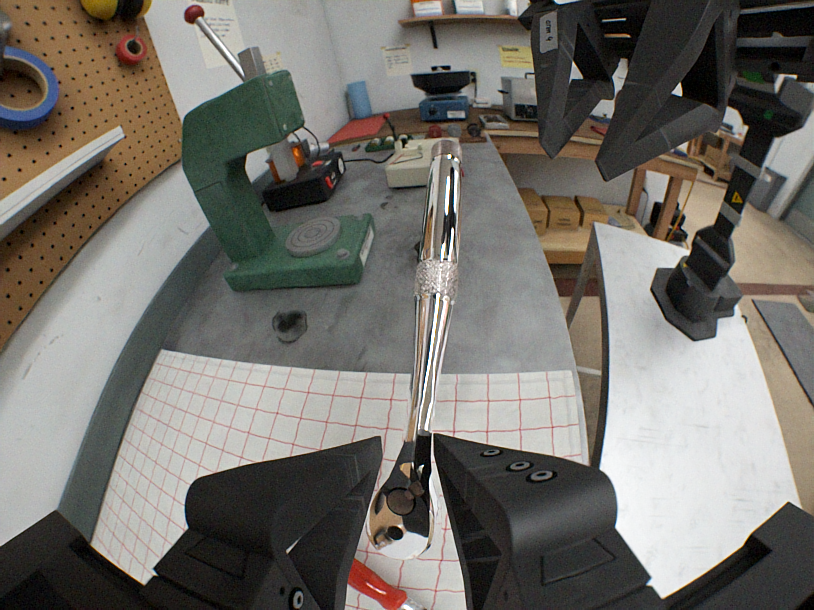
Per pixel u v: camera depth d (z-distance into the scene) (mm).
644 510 202
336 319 396
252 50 221
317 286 451
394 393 307
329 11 940
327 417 299
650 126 54
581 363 1172
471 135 803
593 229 605
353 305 408
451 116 1020
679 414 267
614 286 465
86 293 271
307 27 836
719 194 1999
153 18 223
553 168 1529
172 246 478
